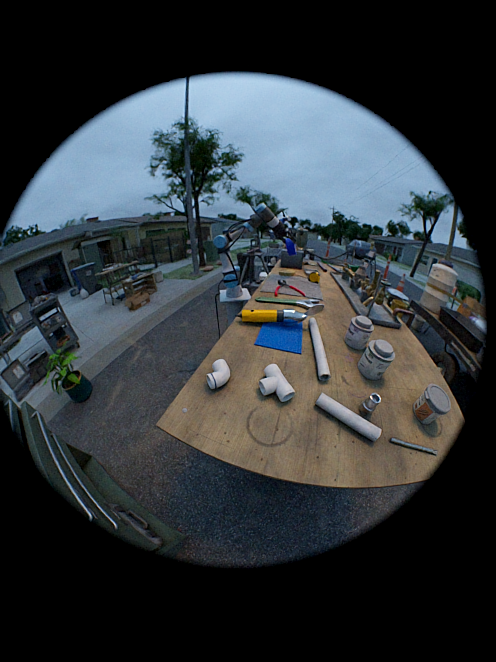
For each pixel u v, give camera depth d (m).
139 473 0.596
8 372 0.649
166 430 0.222
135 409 1.007
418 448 0.112
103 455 0.626
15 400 0.606
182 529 0.347
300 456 0.179
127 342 1.767
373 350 0.274
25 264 2.928
